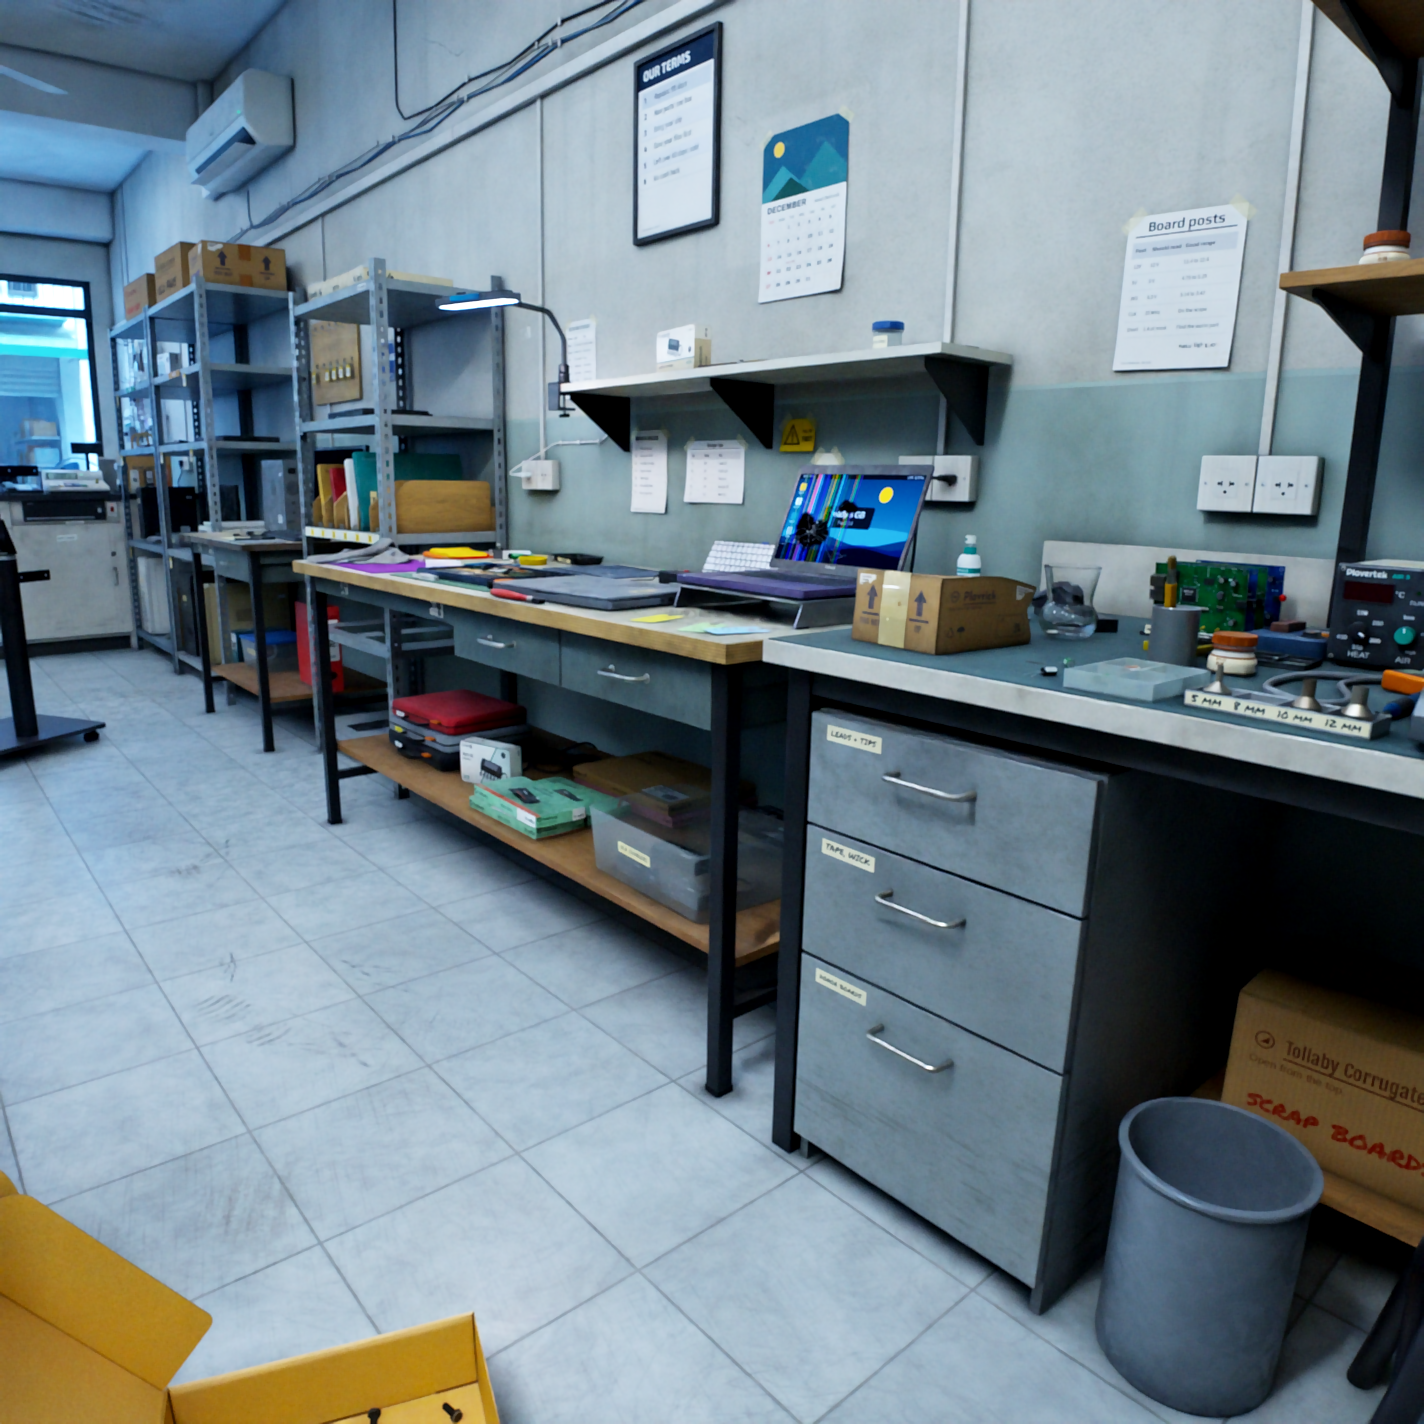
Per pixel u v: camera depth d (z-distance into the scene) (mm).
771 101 2120
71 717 4076
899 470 1739
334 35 3735
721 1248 1290
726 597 1867
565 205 2737
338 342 4014
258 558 3467
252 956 2061
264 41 4294
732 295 2291
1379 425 1302
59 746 3631
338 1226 1310
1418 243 1287
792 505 1921
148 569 5403
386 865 2573
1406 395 1326
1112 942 1110
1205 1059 1399
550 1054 1734
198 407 5685
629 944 2160
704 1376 1095
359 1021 1824
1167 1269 1029
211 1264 1233
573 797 2298
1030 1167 1143
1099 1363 1112
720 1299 1206
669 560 2596
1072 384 1697
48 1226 868
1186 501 1578
